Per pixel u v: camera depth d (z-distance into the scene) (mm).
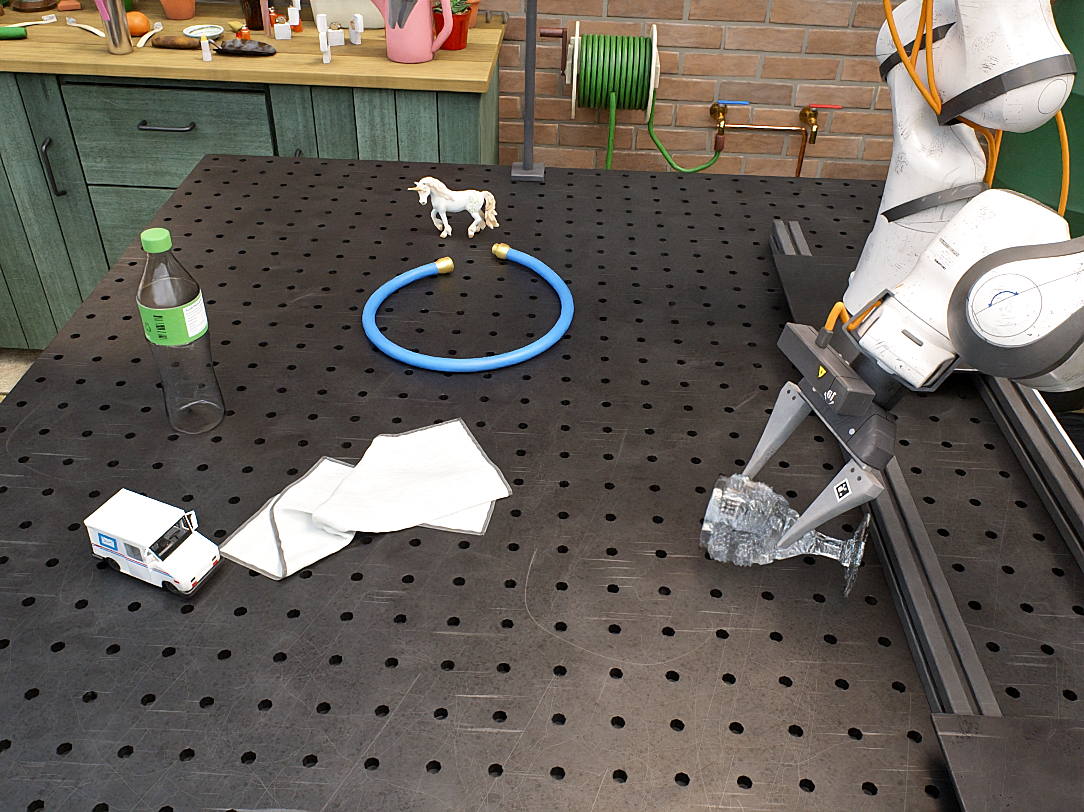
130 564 923
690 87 2738
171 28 2453
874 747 808
